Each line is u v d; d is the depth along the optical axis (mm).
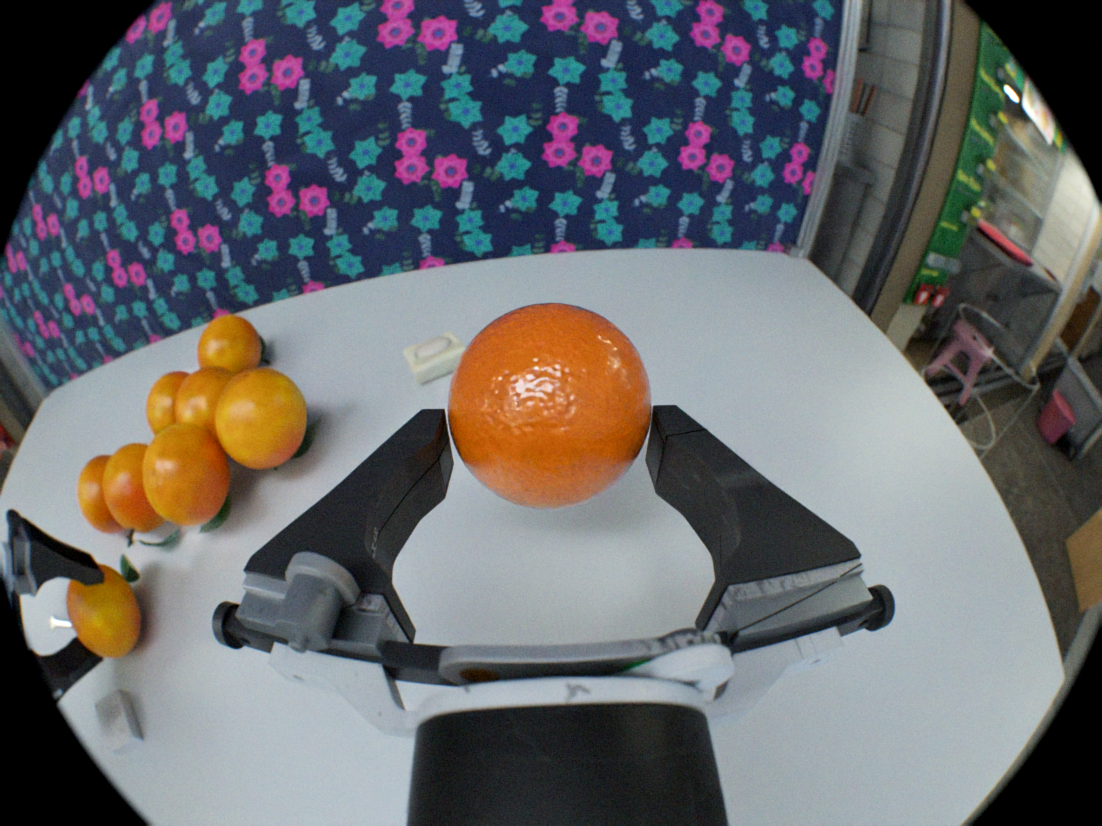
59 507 213
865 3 392
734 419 318
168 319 408
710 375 352
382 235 435
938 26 257
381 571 83
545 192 438
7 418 349
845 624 74
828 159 407
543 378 116
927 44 317
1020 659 130
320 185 364
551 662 57
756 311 426
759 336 394
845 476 277
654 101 364
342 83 283
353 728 164
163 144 234
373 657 71
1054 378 1598
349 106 306
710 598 89
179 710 136
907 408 328
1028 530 846
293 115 290
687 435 130
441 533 253
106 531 188
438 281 460
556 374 116
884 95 529
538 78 330
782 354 376
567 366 117
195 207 317
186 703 142
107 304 336
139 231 295
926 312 1423
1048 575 678
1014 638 147
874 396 339
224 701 154
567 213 464
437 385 343
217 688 158
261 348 346
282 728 153
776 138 403
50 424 303
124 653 133
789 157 425
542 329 123
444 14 253
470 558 242
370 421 316
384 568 103
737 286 461
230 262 391
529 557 244
